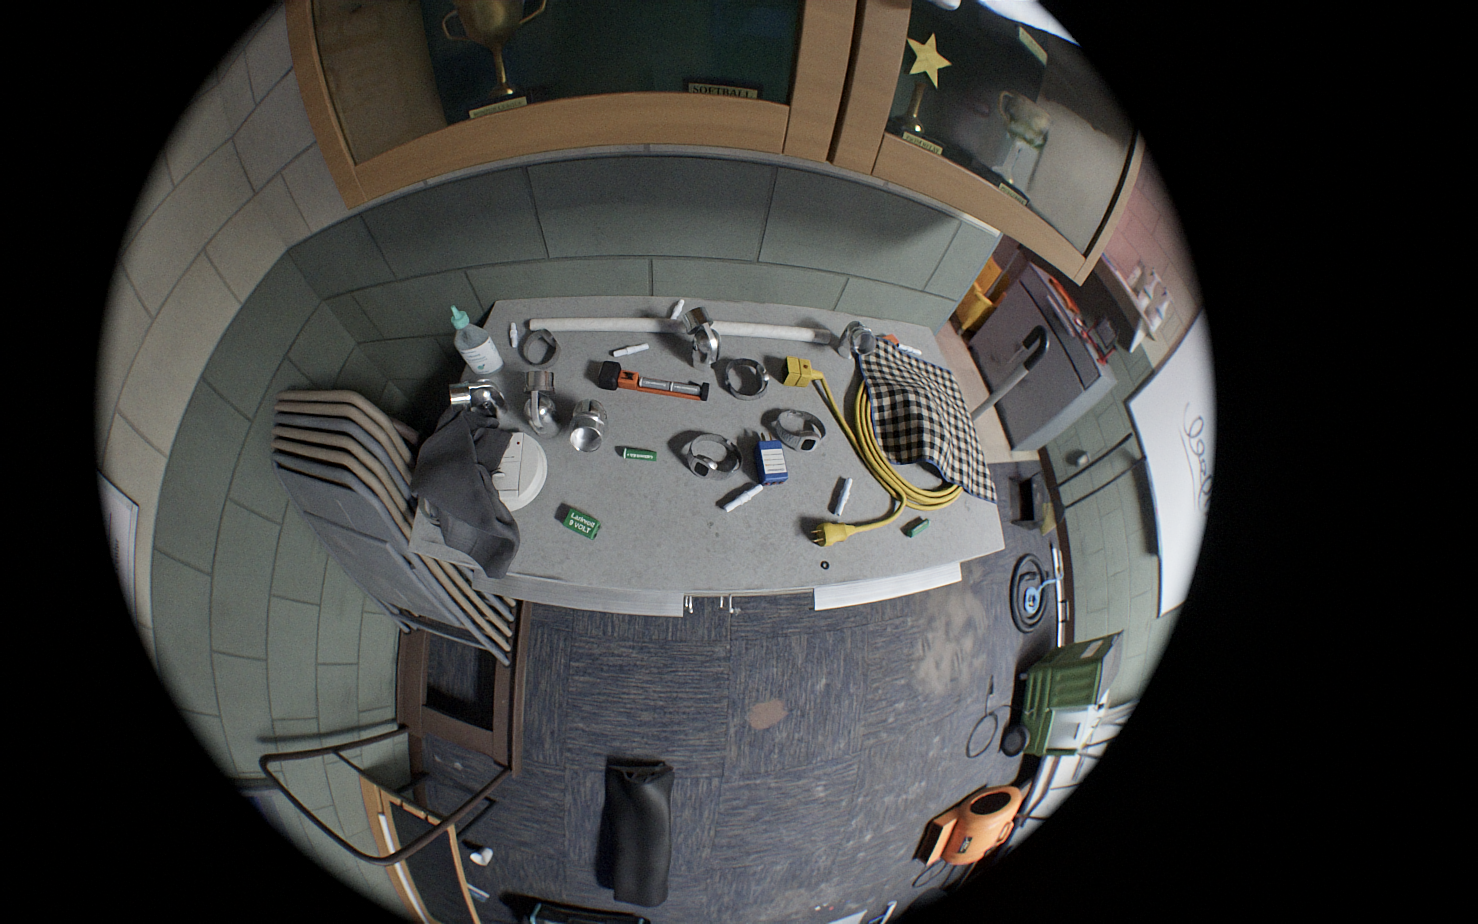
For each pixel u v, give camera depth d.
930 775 0.568
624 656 1.068
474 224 0.522
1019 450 1.405
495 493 0.426
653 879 0.398
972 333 1.963
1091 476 0.849
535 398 0.456
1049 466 1.262
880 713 0.844
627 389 0.559
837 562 0.407
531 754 0.825
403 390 1.045
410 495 0.532
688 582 0.405
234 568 0.300
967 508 0.426
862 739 0.793
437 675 0.963
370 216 0.460
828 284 0.610
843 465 0.482
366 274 0.589
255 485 0.424
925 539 0.409
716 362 0.586
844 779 0.694
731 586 0.400
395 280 0.618
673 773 0.760
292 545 0.522
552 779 0.768
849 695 0.918
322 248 0.492
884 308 0.637
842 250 0.535
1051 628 0.771
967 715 0.703
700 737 0.888
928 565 0.387
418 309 0.706
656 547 0.430
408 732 0.726
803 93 0.163
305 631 0.478
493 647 0.783
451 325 0.762
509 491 0.439
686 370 0.577
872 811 0.542
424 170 0.217
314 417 0.433
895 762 0.681
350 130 0.174
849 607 1.118
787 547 0.423
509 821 0.607
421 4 0.132
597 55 0.271
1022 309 1.246
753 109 0.183
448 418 0.518
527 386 0.465
